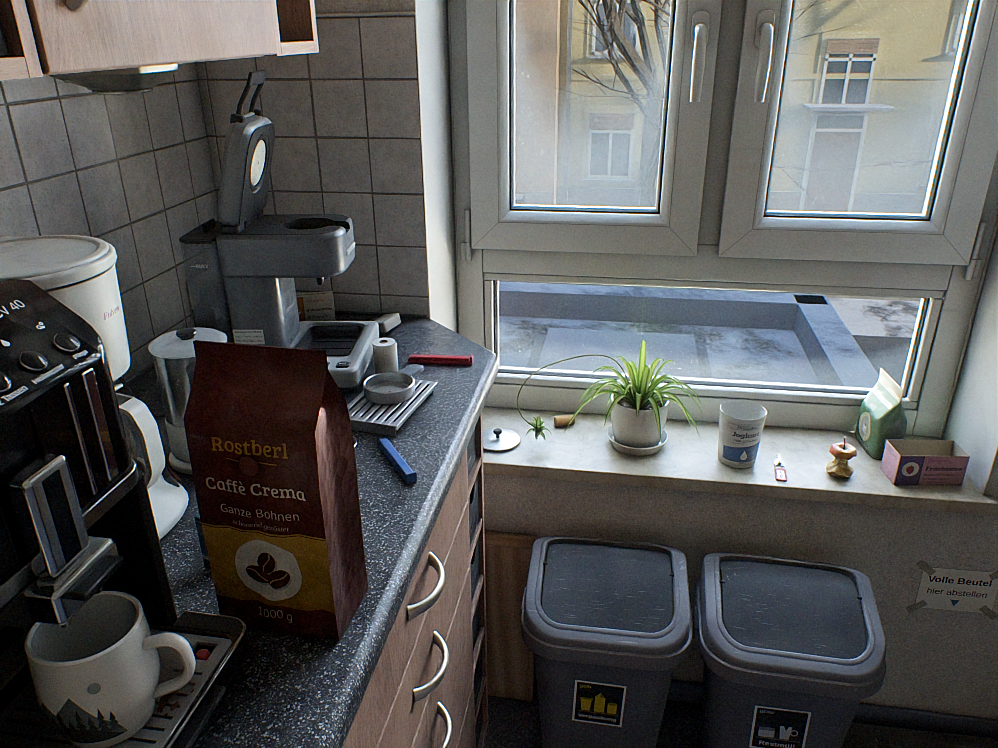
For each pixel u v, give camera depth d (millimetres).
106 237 1214
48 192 1087
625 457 1661
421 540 898
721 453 1626
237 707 668
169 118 1358
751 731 1465
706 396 1785
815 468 1610
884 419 1600
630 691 1481
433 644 1081
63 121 1106
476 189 1650
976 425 1560
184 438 992
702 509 1638
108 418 602
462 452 1103
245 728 648
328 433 688
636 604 1468
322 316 1502
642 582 1494
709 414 1794
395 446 1080
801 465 1621
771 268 1631
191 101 1422
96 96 1171
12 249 814
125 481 623
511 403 1874
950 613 1636
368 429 1116
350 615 763
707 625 1426
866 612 1419
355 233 1511
